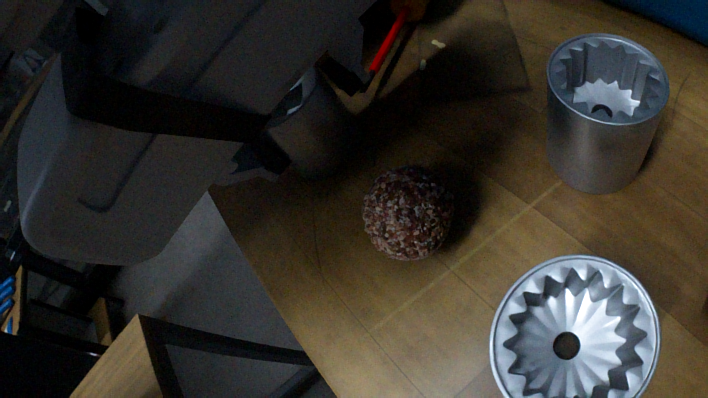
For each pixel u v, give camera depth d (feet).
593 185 0.412
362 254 0.547
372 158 0.624
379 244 0.450
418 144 0.596
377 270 0.525
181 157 0.403
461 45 0.661
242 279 4.499
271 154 0.570
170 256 5.379
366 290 0.517
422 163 0.576
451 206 0.455
